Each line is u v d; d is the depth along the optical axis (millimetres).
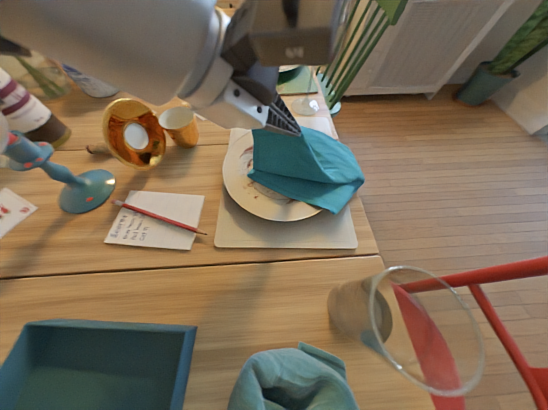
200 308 236
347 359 212
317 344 219
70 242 276
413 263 971
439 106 1633
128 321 228
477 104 1605
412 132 1465
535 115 1430
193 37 101
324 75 986
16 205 304
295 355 190
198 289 246
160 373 203
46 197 314
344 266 262
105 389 196
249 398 166
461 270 955
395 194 1180
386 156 1339
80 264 261
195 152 366
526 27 1240
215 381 202
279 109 216
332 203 273
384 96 1701
